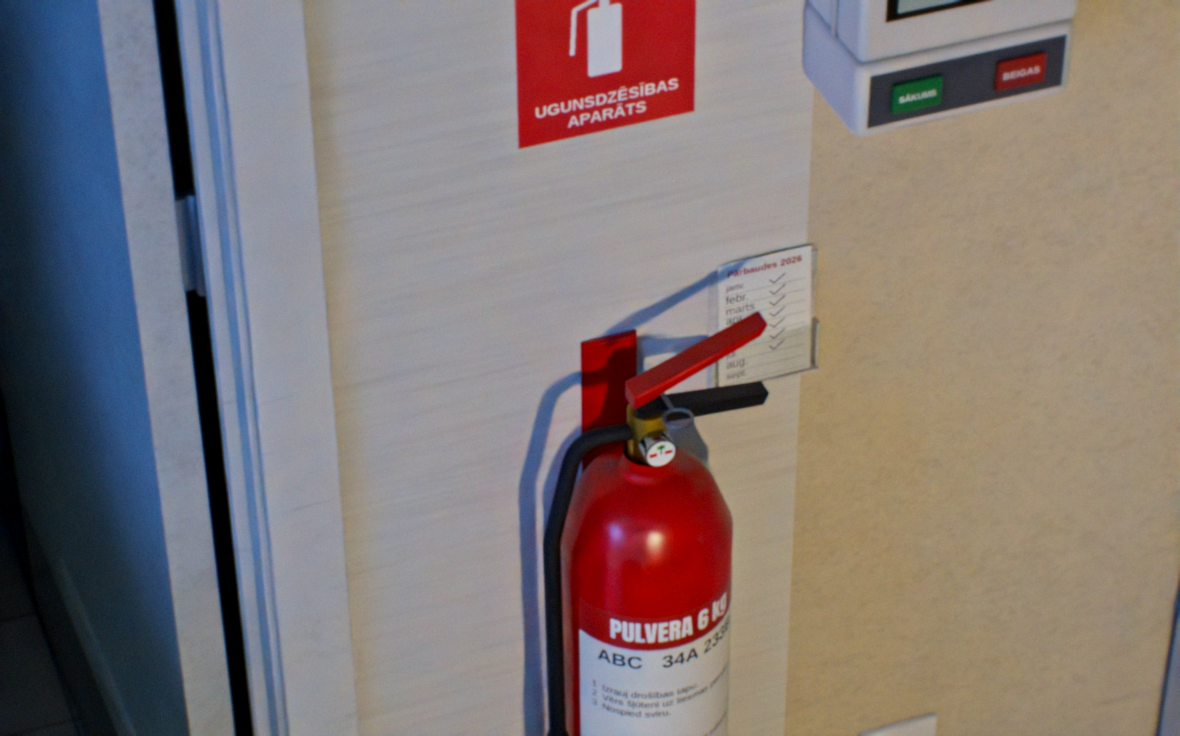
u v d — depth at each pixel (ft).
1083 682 9.832
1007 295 8.668
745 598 9.014
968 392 8.843
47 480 10.791
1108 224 8.648
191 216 7.917
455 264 7.867
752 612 9.061
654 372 7.952
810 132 8.042
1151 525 9.494
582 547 8.123
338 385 7.963
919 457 8.929
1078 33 8.181
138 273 7.981
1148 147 8.526
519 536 8.525
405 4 7.339
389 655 8.614
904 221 8.354
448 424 8.183
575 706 8.509
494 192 7.775
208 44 7.226
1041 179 8.449
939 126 8.196
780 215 8.176
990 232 8.497
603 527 8.062
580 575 8.165
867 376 8.654
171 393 8.257
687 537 8.058
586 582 8.159
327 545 8.225
